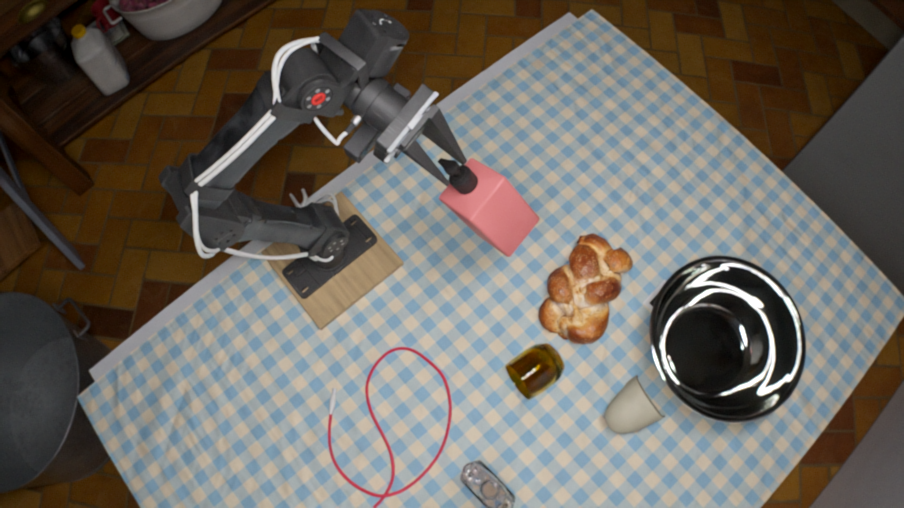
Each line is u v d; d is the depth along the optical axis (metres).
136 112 2.177
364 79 0.708
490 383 1.070
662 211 1.185
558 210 1.192
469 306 1.124
